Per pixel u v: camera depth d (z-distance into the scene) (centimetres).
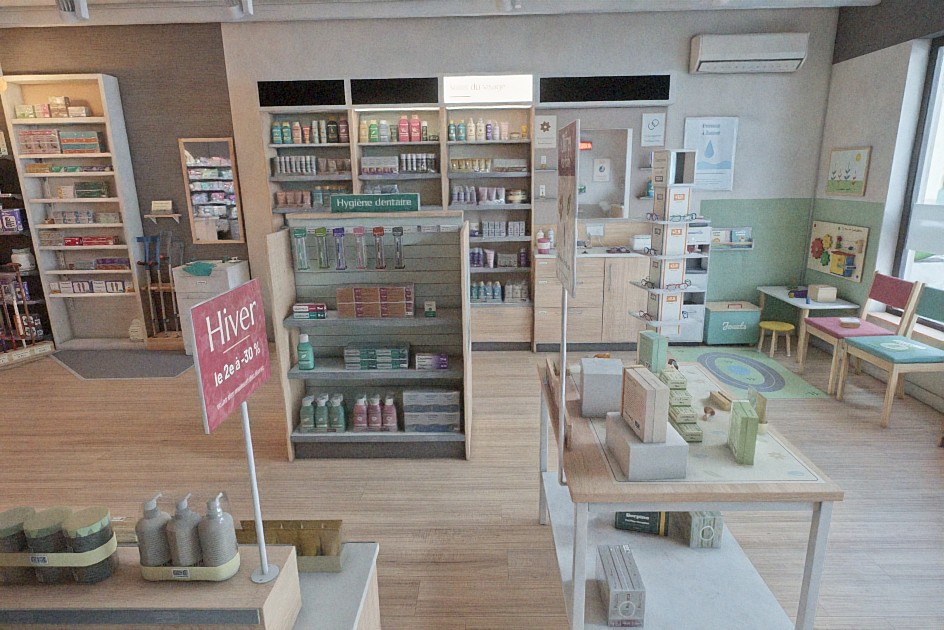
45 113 479.1
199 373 97.7
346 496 278.5
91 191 495.0
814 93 478.5
